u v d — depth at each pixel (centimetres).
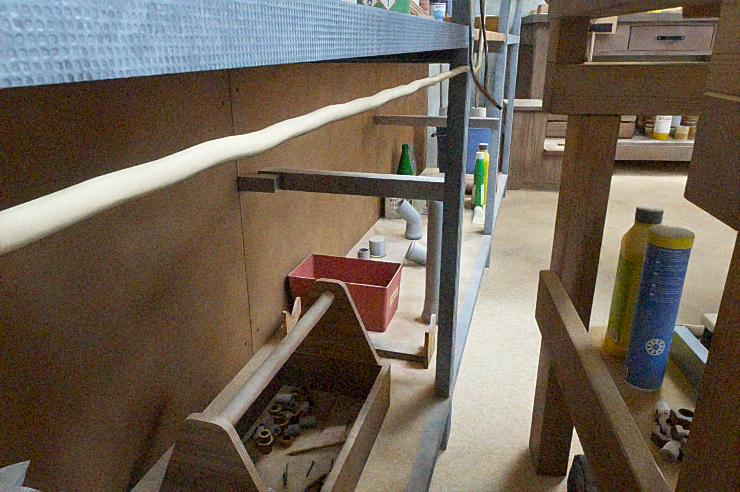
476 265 163.7
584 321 89.3
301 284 127.1
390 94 35.7
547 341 83.8
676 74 75.7
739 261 37.5
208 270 96.8
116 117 72.0
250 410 92.7
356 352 97.9
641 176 321.3
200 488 63.7
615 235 224.4
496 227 235.0
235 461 60.5
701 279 182.7
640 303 76.9
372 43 34.7
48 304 64.4
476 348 142.5
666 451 65.7
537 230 230.9
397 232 192.7
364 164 181.9
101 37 13.3
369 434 87.5
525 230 231.0
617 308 85.8
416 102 251.8
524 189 294.8
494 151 179.1
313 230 143.4
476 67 84.7
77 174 66.7
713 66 33.5
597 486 57.9
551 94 78.9
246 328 112.6
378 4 52.3
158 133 80.3
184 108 85.7
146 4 14.7
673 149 313.1
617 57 352.1
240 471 60.8
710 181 33.4
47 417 65.8
